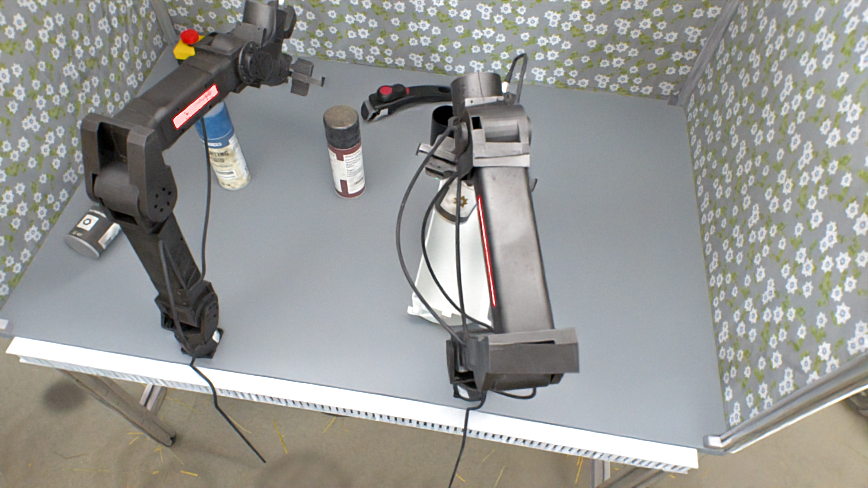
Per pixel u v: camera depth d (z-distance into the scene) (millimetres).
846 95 749
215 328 936
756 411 844
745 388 884
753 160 966
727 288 991
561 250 1108
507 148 590
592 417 930
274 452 1669
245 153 1234
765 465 1670
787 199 846
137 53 1309
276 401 969
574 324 1021
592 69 1309
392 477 1636
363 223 1137
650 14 1177
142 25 1312
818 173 780
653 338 1009
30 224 1060
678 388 959
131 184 667
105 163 706
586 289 1061
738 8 1115
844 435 1723
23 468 1635
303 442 1686
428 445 1686
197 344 883
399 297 1045
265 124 1283
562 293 1056
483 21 1252
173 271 797
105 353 981
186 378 959
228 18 1356
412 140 1265
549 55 1296
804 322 761
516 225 572
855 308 671
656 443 912
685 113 1319
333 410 961
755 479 1648
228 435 1694
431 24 1279
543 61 1312
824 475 1659
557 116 1312
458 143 640
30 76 1010
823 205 758
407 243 1112
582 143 1266
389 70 1391
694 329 1020
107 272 1066
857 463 1681
